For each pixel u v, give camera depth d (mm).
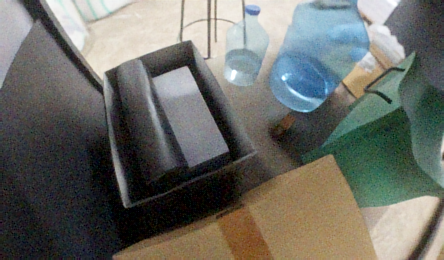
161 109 335
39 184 166
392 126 207
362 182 304
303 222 204
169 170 264
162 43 1146
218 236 197
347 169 340
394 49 855
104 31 1268
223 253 187
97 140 427
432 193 139
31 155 168
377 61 841
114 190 410
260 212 212
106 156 448
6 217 81
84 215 243
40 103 220
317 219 205
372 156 268
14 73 152
